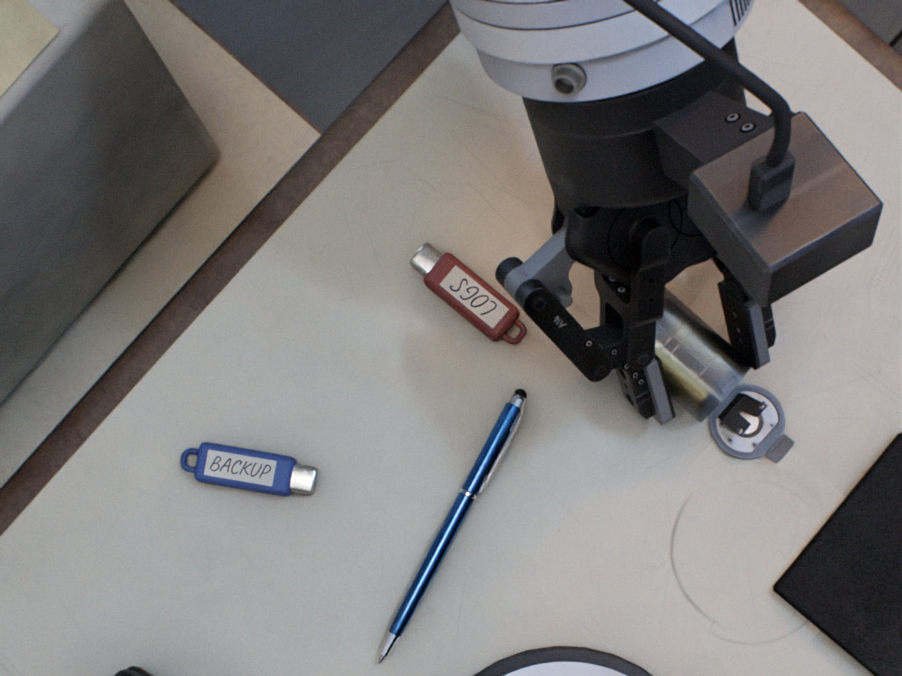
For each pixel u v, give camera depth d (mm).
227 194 735
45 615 577
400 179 584
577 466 579
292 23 1347
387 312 582
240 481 569
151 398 580
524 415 580
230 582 577
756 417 579
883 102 585
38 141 550
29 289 646
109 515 578
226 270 582
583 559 578
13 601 577
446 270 572
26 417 730
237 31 1346
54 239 629
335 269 582
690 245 500
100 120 582
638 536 578
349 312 582
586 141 435
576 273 582
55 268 654
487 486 579
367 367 581
